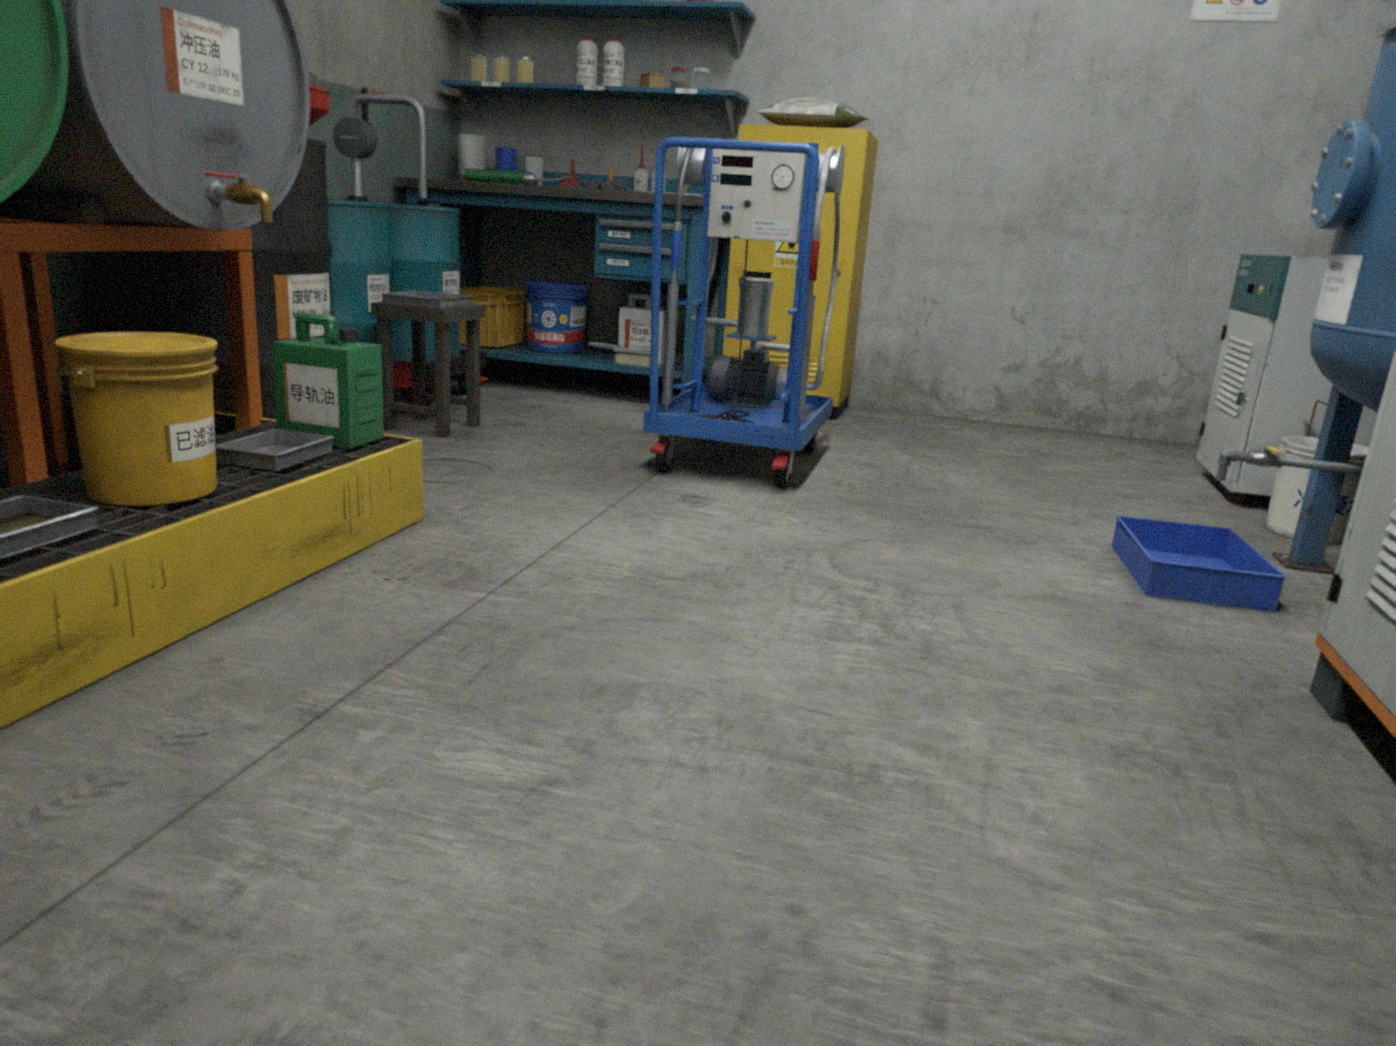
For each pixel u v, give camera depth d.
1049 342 4.064
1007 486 3.090
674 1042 0.899
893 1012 0.952
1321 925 1.122
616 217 3.846
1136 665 1.801
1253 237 3.769
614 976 0.972
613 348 4.034
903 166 4.032
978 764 1.418
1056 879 1.171
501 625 1.782
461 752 1.355
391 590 1.908
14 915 0.997
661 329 4.050
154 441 1.643
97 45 1.620
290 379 2.159
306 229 2.639
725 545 2.321
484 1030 0.897
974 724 1.536
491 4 4.070
